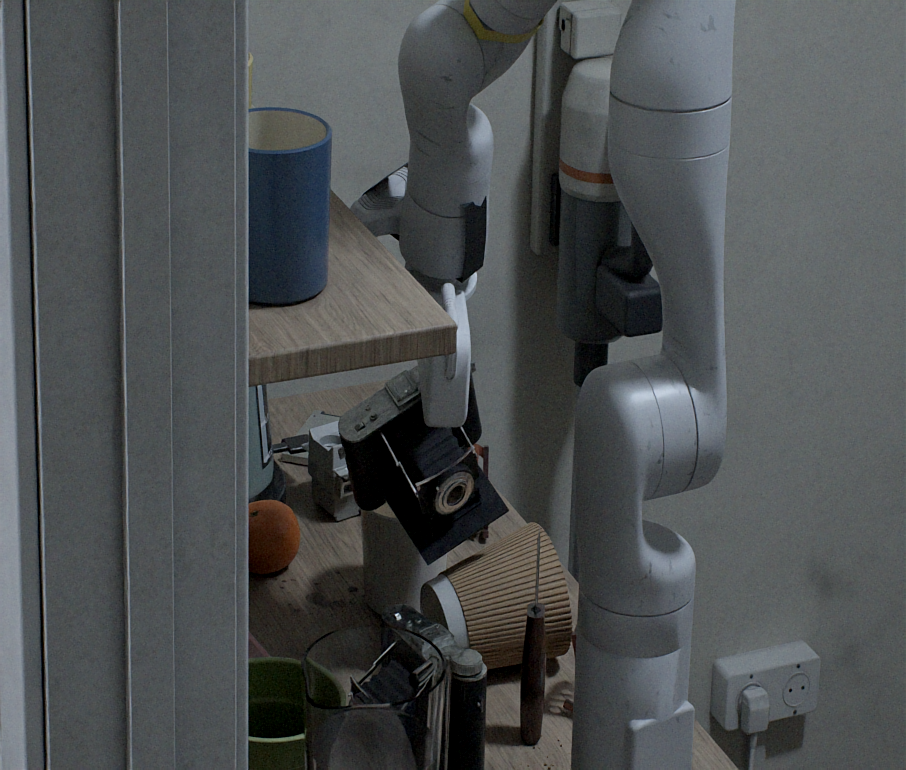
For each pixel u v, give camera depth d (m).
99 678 1.642
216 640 1.666
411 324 1.859
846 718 3.766
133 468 1.593
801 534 3.632
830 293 3.525
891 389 3.615
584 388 2.103
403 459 2.378
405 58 2.175
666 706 2.152
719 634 3.630
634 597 2.112
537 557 2.286
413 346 1.856
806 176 3.452
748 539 3.599
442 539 2.385
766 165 3.422
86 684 1.640
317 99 3.144
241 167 1.579
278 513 2.558
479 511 2.395
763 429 3.551
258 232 1.857
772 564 3.628
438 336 1.861
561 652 2.427
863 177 3.488
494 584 2.390
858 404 3.601
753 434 3.547
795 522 3.621
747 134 3.396
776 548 3.622
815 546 3.648
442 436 2.370
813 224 3.480
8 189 1.527
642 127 2.006
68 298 1.555
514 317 3.344
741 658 3.643
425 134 2.212
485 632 2.384
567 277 3.357
